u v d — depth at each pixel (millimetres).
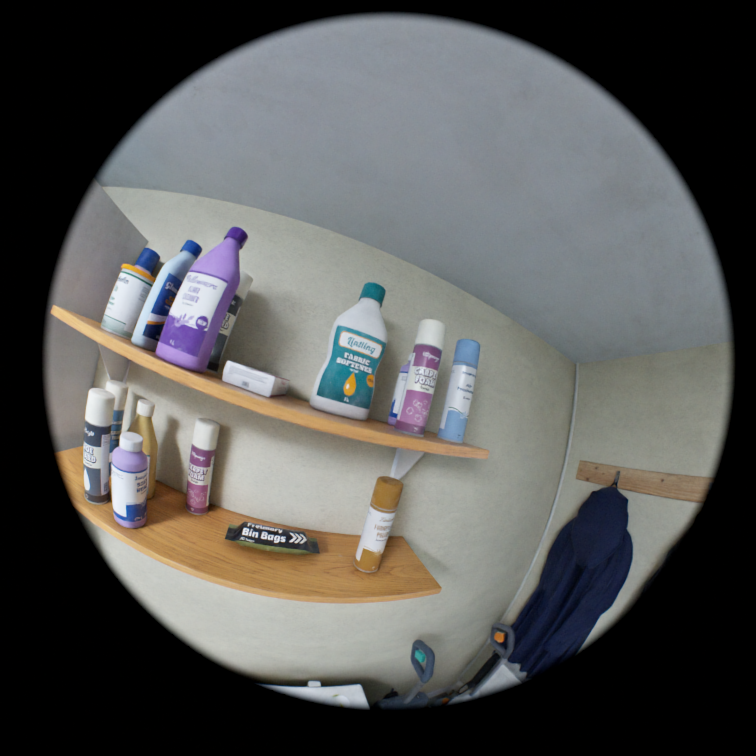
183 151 246
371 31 85
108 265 237
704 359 290
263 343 455
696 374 319
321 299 513
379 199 407
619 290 378
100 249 196
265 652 275
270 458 430
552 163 210
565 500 710
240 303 384
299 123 237
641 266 277
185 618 216
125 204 295
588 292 448
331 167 337
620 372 659
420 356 391
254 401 250
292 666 283
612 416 648
